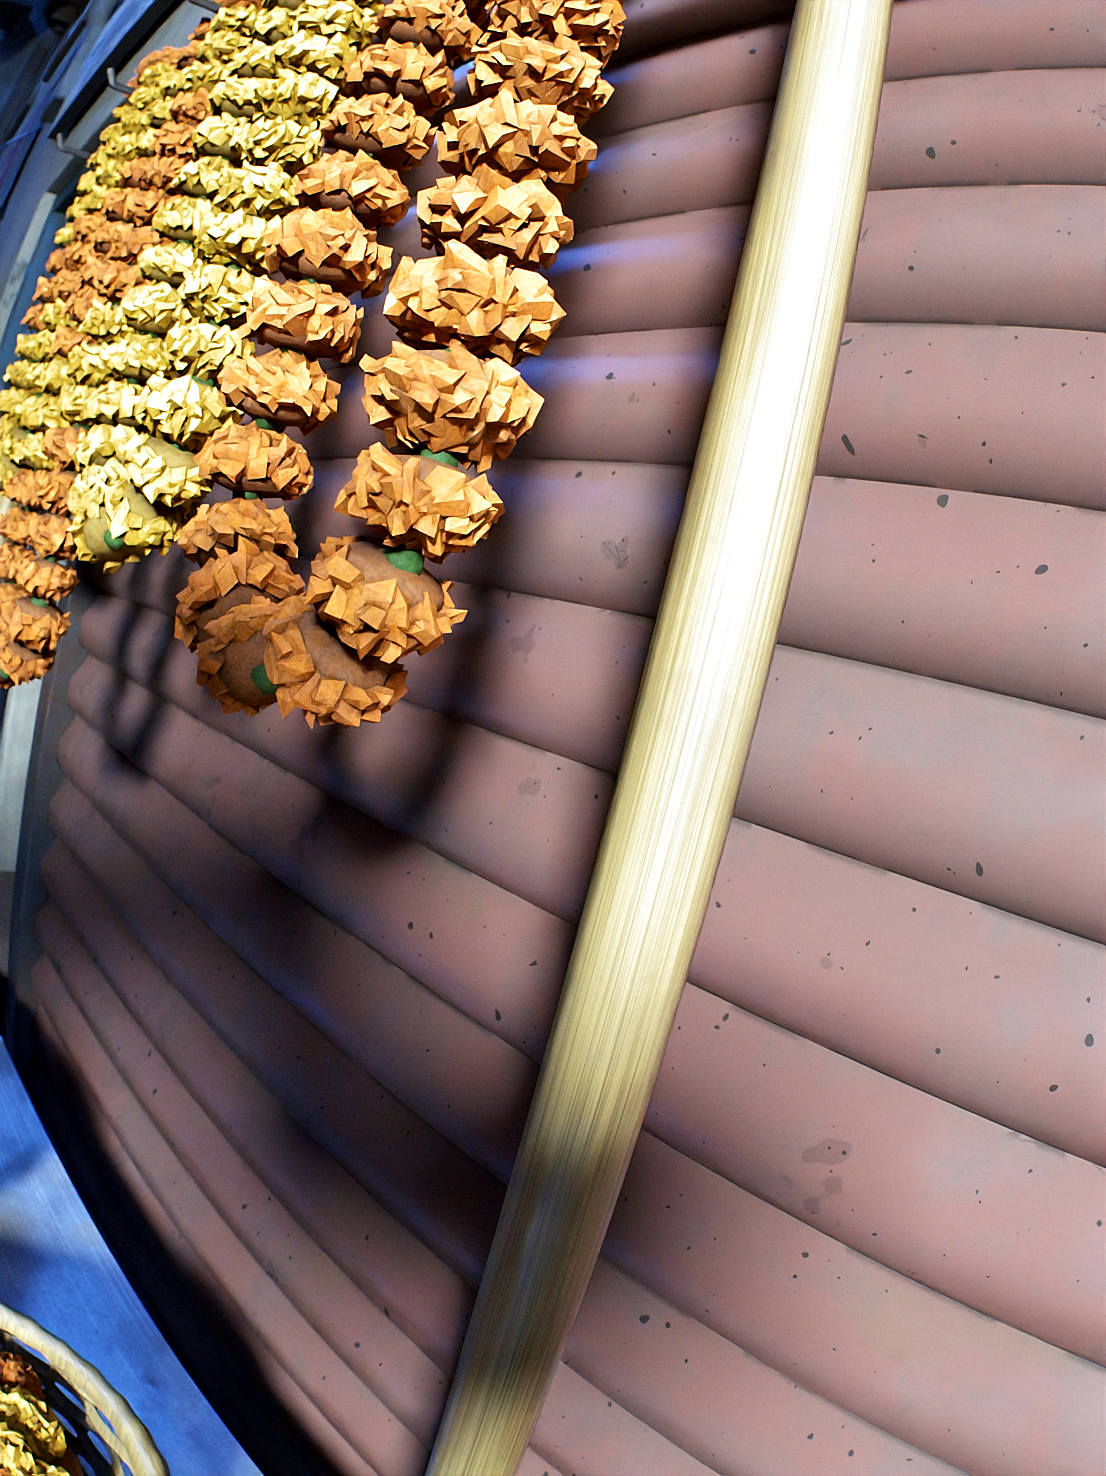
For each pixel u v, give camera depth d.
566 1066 0.247
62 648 1.035
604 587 0.464
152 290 0.428
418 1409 0.480
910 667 0.359
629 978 0.241
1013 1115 0.294
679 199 0.467
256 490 0.315
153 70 0.624
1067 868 0.292
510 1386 0.251
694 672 0.237
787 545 0.237
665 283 0.454
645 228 0.489
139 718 0.869
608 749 0.445
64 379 0.566
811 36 0.226
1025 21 0.312
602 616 0.478
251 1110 0.651
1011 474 0.329
